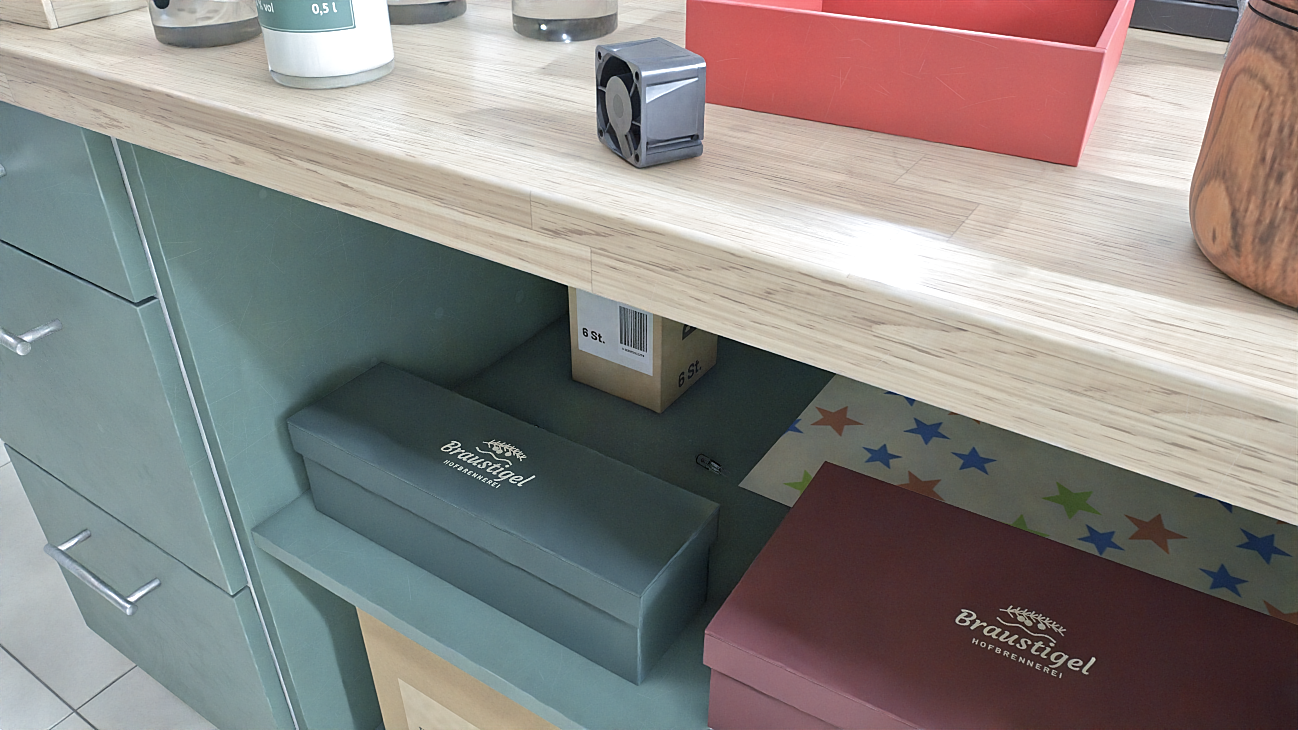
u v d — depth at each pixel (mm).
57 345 812
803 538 669
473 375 1024
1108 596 622
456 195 406
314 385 833
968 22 578
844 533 673
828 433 938
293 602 892
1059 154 405
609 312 939
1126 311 300
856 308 322
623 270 372
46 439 947
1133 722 540
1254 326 292
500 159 408
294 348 801
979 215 361
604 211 365
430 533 746
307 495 857
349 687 1003
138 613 1045
